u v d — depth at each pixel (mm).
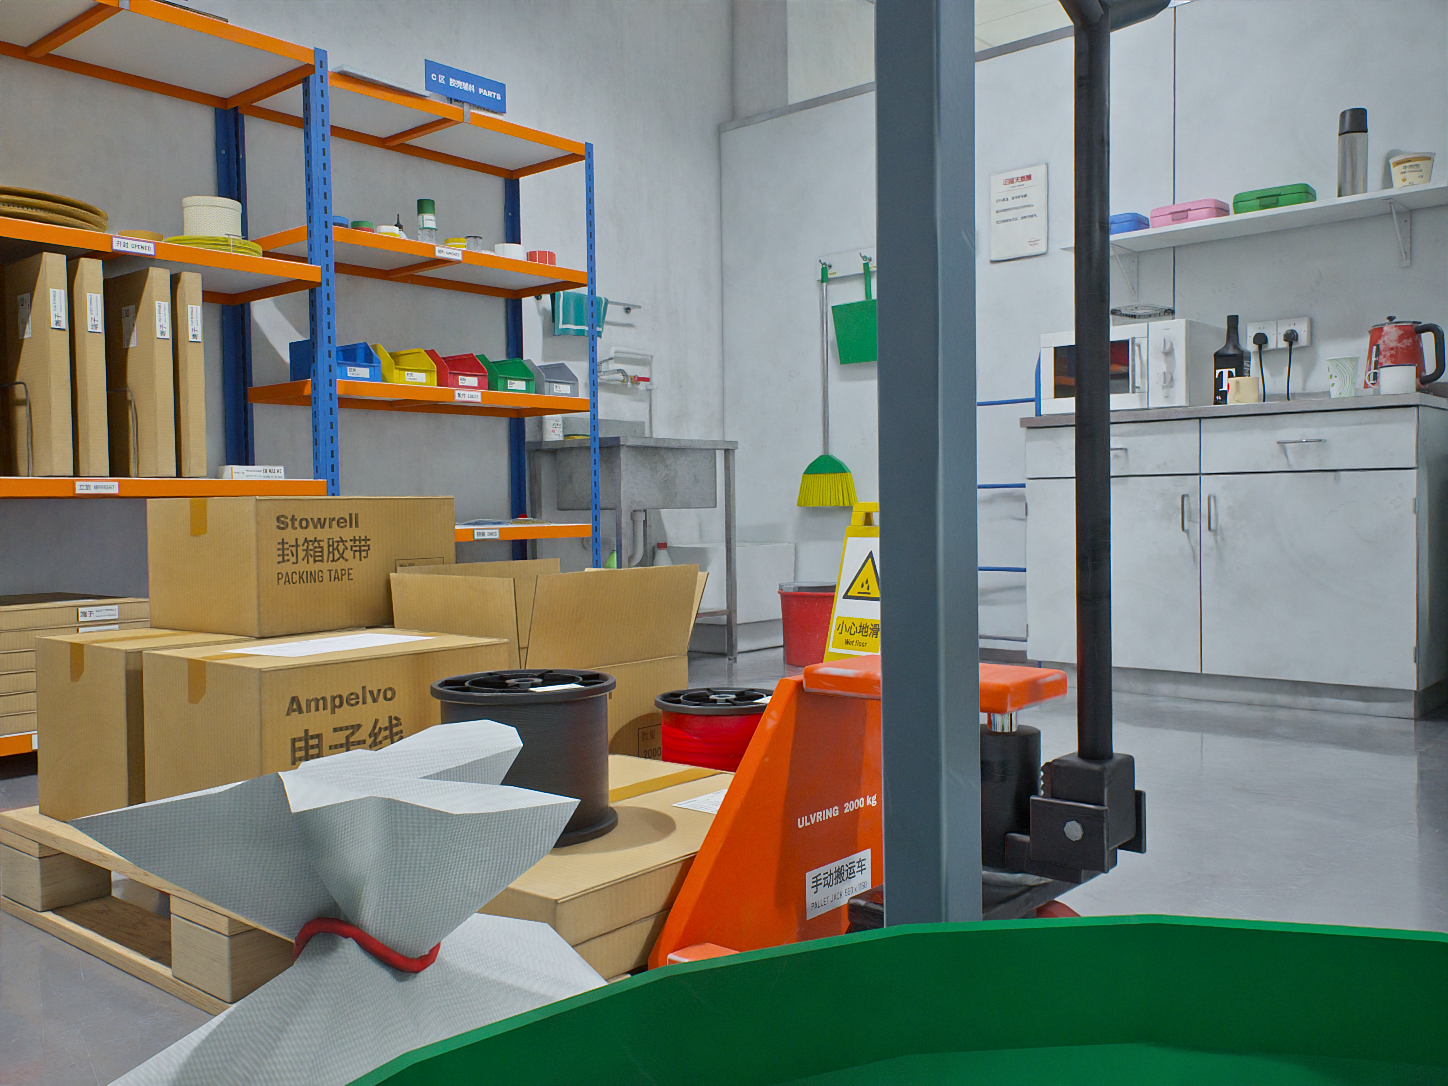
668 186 5135
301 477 3899
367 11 4072
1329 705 3424
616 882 1172
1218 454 3538
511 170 4497
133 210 3514
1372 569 3292
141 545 3533
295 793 447
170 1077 445
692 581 1970
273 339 3827
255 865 484
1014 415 4499
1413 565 3231
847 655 3776
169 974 1547
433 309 4266
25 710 2817
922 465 357
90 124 3430
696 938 1198
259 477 3291
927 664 358
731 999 234
